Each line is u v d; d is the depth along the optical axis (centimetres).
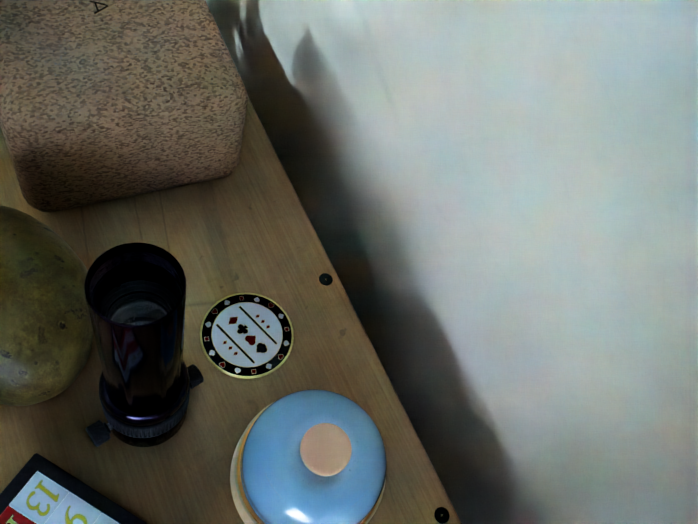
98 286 23.3
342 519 29.4
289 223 40.6
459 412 41.8
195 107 34.3
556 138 27.9
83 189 35.8
